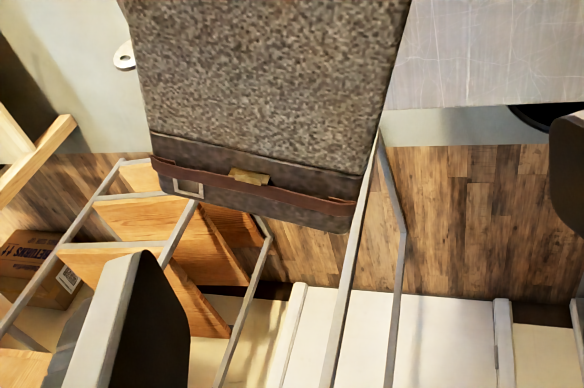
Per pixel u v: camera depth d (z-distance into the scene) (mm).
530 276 1739
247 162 172
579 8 223
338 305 1001
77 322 74
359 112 145
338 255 1940
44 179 2072
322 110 148
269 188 176
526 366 1683
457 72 262
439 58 259
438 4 238
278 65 139
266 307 2122
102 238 2323
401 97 283
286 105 150
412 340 1854
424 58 261
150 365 68
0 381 1178
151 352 70
